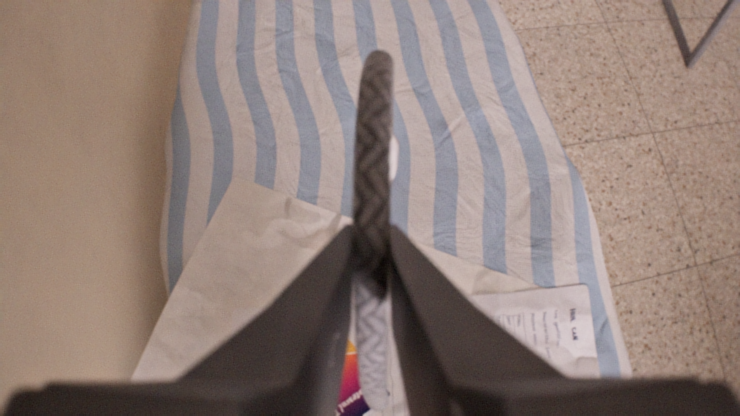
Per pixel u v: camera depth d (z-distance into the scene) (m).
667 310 1.319
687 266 1.360
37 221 0.339
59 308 0.349
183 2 0.819
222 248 0.475
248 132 0.519
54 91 0.384
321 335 0.088
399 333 0.109
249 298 0.461
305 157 0.509
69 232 0.384
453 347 0.080
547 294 0.457
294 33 0.561
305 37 0.559
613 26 1.645
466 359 0.077
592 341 0.441
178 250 0.472
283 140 0.516
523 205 0.489
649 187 1.443
